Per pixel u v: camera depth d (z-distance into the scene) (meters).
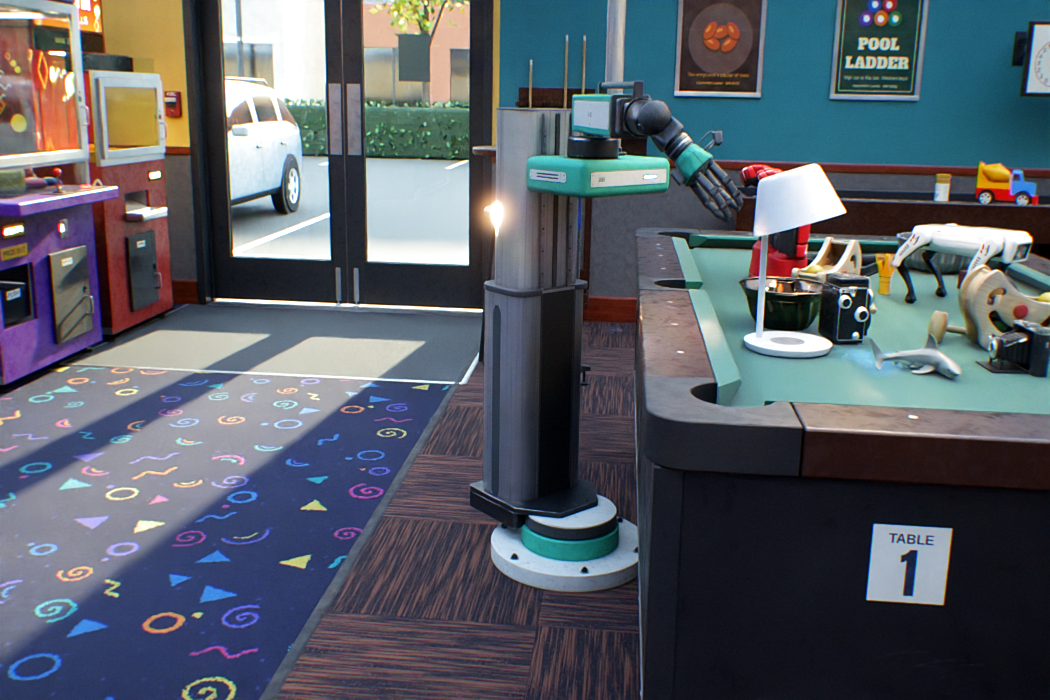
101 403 4.372
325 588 2.783
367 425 4.153
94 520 3.190
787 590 1.594
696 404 1.614
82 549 2.988
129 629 2.552
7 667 2.375
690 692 1.650
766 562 1.588
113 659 2.417
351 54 6.098
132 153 5.464
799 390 1.876
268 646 2.487
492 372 2.960
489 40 5.871
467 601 2.727
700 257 3.429
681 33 5.750
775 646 1.617
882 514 1.551
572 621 2.634
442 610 2.677
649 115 2.172
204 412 4.278
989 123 5.693
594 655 2.476
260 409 4.333
